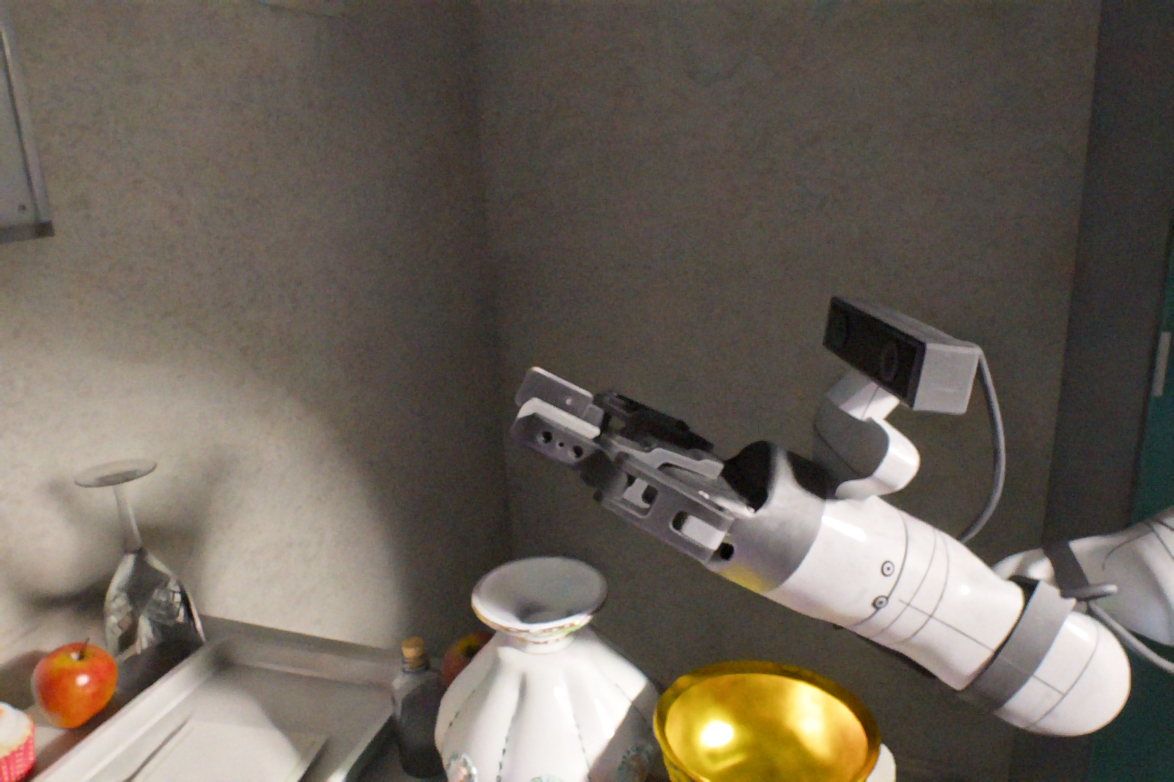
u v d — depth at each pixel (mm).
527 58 1337
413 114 1213
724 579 1482
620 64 1288
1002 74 1110
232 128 887
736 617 1495
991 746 1392
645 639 1578
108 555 773
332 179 1050
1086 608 434
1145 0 833
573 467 391
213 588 901
